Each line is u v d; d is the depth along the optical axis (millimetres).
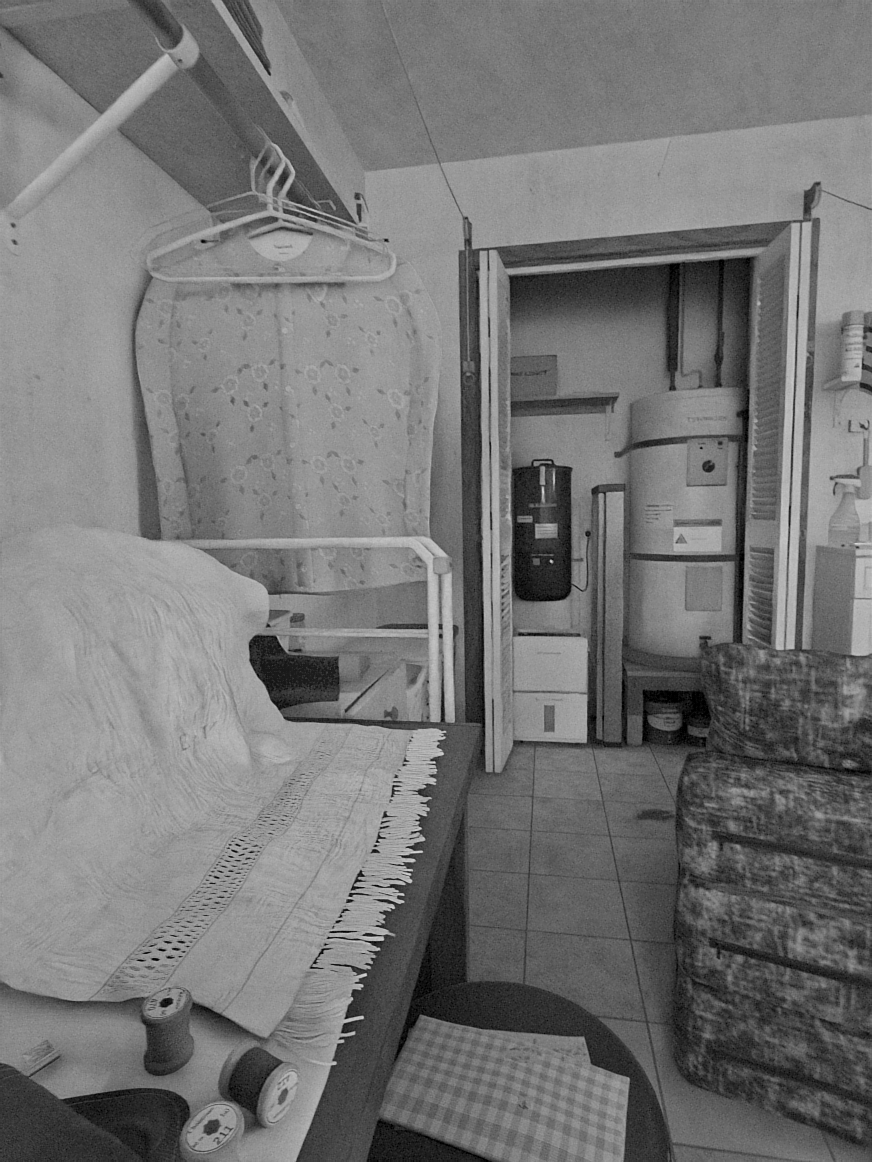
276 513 1165
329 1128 295
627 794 2317
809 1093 1032
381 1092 337
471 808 2229
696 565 2718
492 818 2152
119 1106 299
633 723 2788
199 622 654
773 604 2285
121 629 562
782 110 2211
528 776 2492
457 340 2565
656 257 2441
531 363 3109
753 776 1055
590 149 2407
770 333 2314
